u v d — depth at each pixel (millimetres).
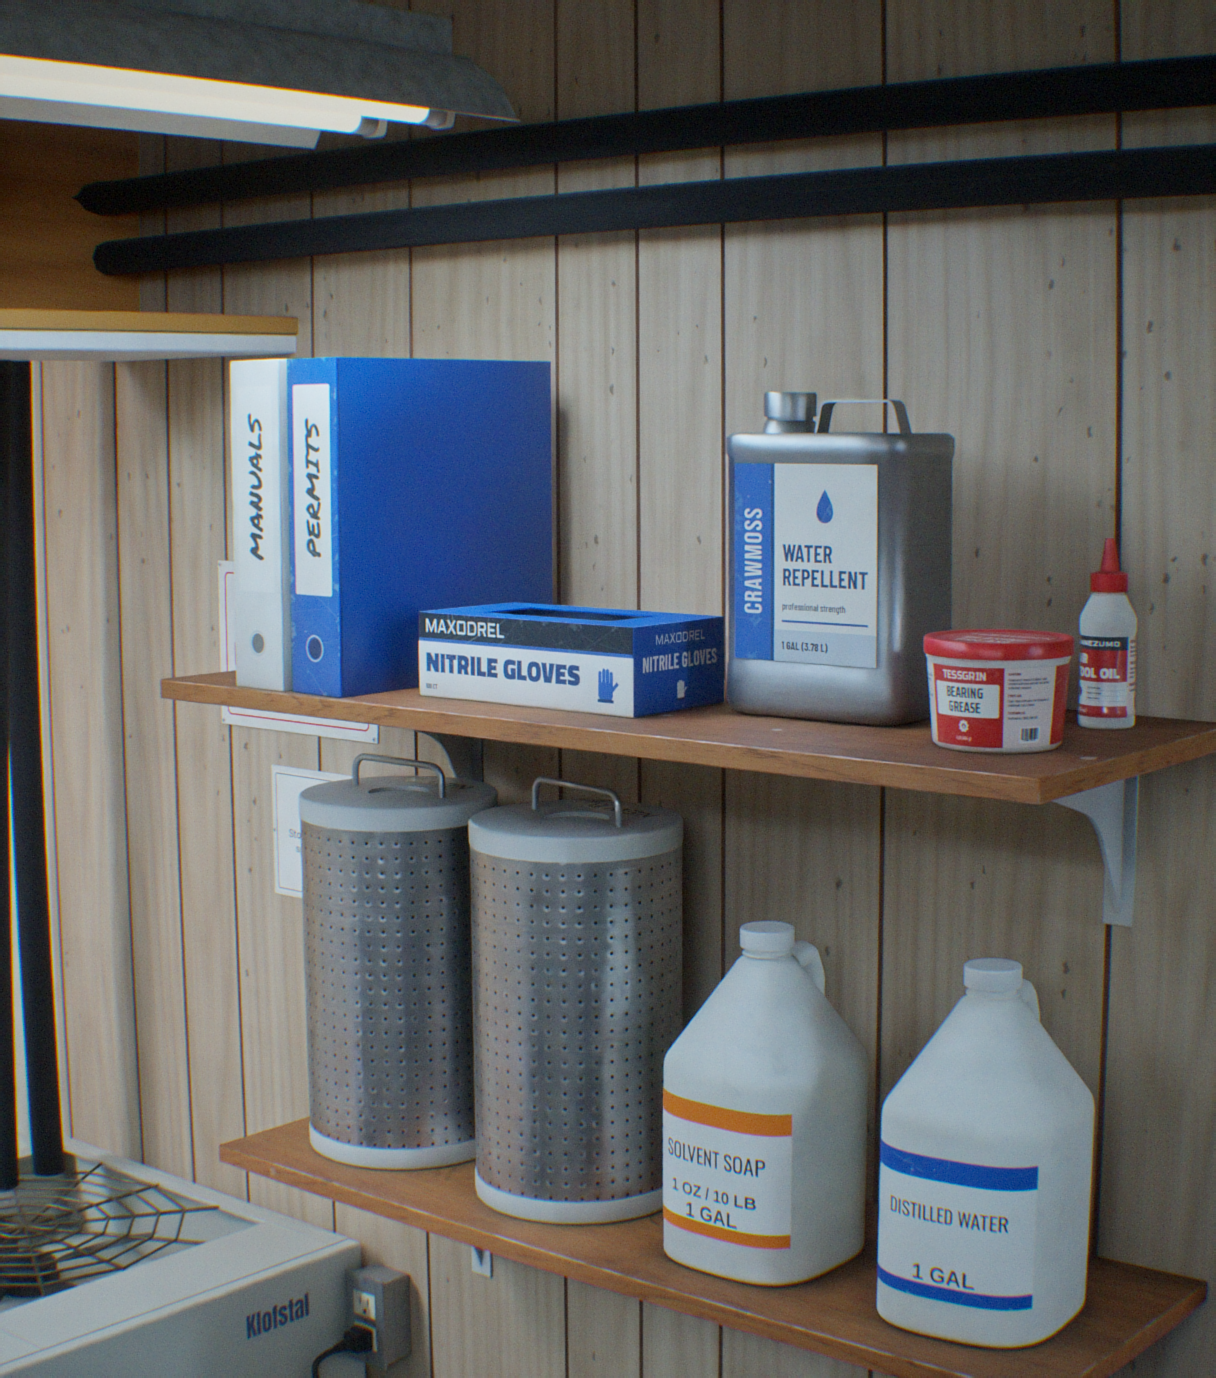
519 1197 1955
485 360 2036
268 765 2478
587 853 1904
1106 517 1784
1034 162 1723
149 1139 2695
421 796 2114
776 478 1751
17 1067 2872
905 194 1801
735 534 1780
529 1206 1950
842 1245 1831
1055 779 1490
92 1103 2767
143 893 2652
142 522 2588
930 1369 1630
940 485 1742
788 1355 2073
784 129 1875
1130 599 1777
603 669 1795
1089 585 1800
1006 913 1878
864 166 1902
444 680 1912
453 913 2079
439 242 2161
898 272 1890
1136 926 1798
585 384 2128
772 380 1987
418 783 2186
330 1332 2395
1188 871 1763
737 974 1834
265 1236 2437
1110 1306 1733
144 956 2663
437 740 2223
